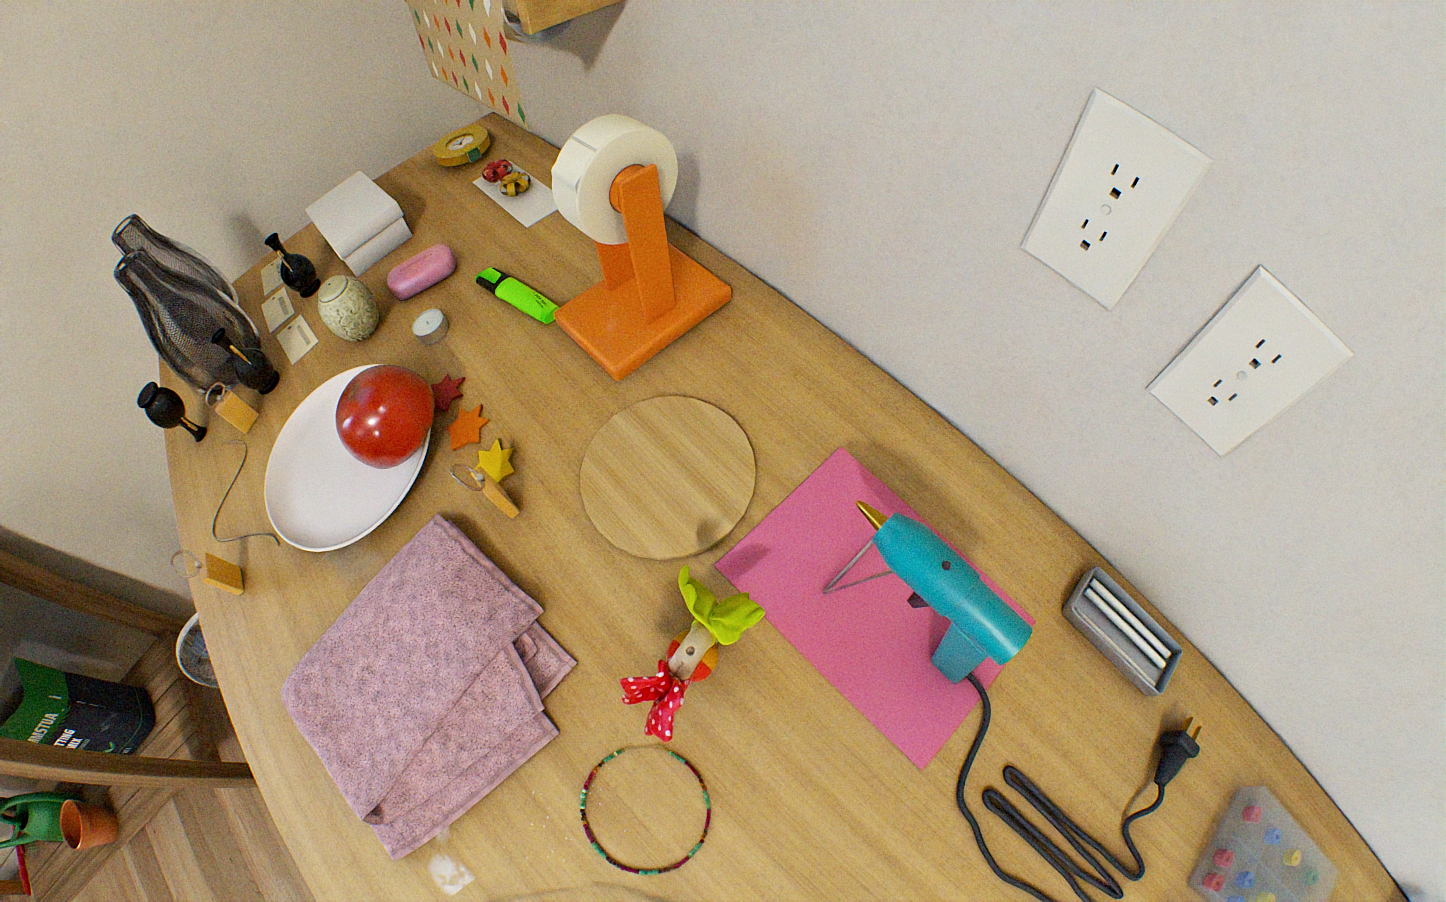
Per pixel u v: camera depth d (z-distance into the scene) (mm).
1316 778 271
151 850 774
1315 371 176
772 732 349
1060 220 261
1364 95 94
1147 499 329
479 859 307
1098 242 250
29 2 188
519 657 364
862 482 435
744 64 364
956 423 462
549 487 445
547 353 512
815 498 430
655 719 293
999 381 389
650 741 349
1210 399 245
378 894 287
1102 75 190
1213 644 335
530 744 344
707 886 300
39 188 342
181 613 949
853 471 440
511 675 356
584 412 478
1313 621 237
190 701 786
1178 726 319
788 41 320
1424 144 81
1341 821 239
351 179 614
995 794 312
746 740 348
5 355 397
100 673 789
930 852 302
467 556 396
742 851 311
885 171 343
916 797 321
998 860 293
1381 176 106
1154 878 265
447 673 344
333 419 480
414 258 556
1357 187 118
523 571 411
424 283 551
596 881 302
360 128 706
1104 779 310
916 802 320
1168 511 317
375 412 391
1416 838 163
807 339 508
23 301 394
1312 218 145
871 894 291
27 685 451
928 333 419
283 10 483
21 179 311
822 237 442
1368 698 205
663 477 439
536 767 340
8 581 467
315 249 634
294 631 385
